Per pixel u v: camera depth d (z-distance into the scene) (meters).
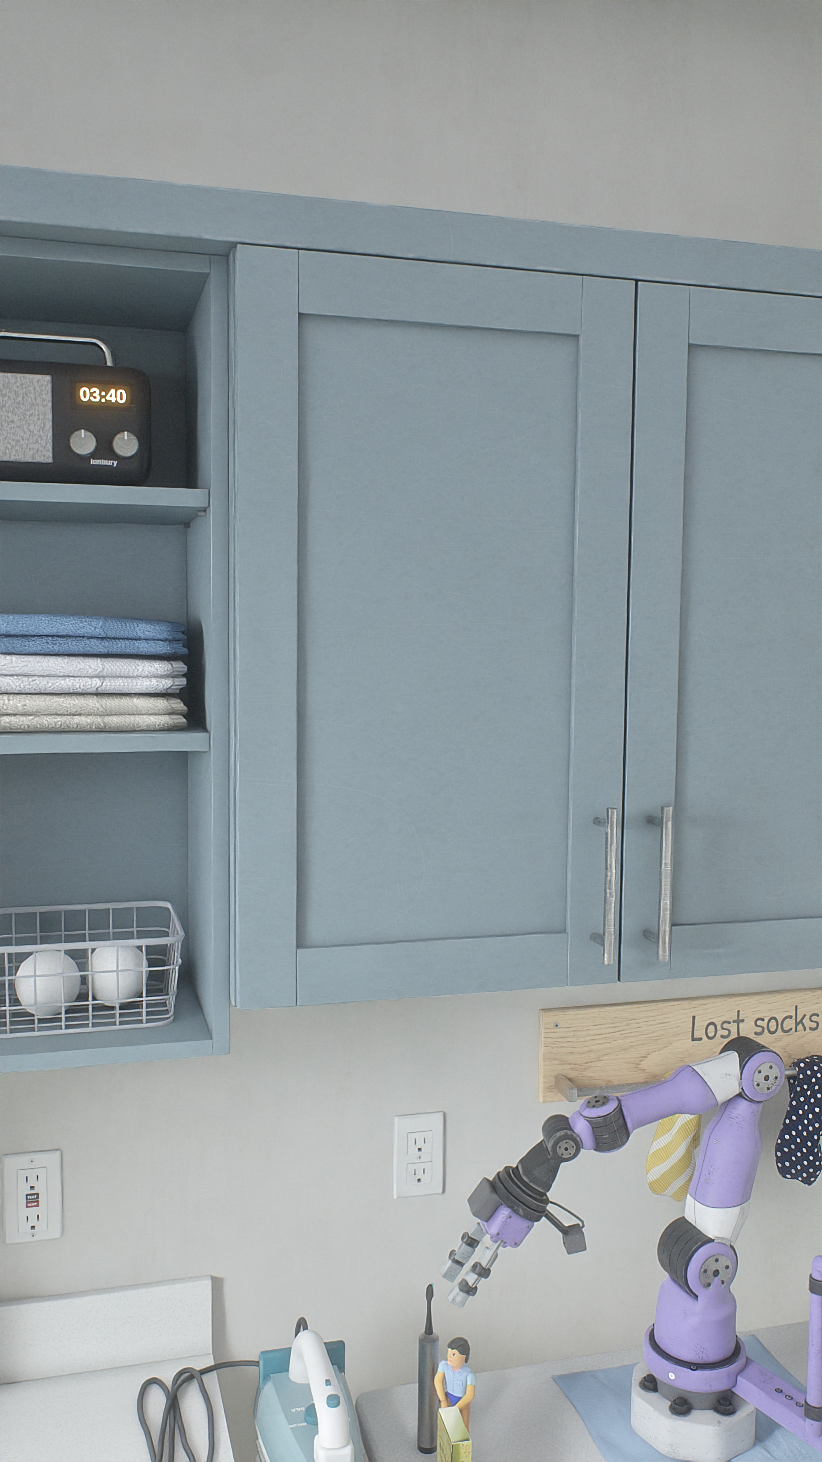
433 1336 1.430
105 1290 1.573
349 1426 1.397
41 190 1.143
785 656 1.402
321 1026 1.629
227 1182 1.613
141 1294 1.577
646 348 1.317
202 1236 1.610
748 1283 1.840
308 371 1.232
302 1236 1.647
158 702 1.301
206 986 1.358
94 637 1.292
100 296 1.332
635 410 1.321
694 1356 1.438
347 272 1.226
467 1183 1.705
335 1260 1.662
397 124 1.556
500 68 1.585
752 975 1.798
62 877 1.505
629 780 1.355
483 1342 1.732
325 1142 1.645
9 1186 1.533
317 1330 1.664
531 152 1.606
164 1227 1.596
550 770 1.337
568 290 1.289
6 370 1.272
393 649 1.279
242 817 1.244
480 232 1.257
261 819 1.249
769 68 1.685
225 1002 1.305
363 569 1.264
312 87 1.525
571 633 1.330
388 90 1.550
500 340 1.282
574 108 1.616
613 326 1.305
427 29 1.556
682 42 1.648
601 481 1.316
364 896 1.293
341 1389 1.465
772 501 1.381
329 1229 1.656
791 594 1.398
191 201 1.179
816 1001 1.811
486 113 1.585
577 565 1.317
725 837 1.401
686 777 1.382
